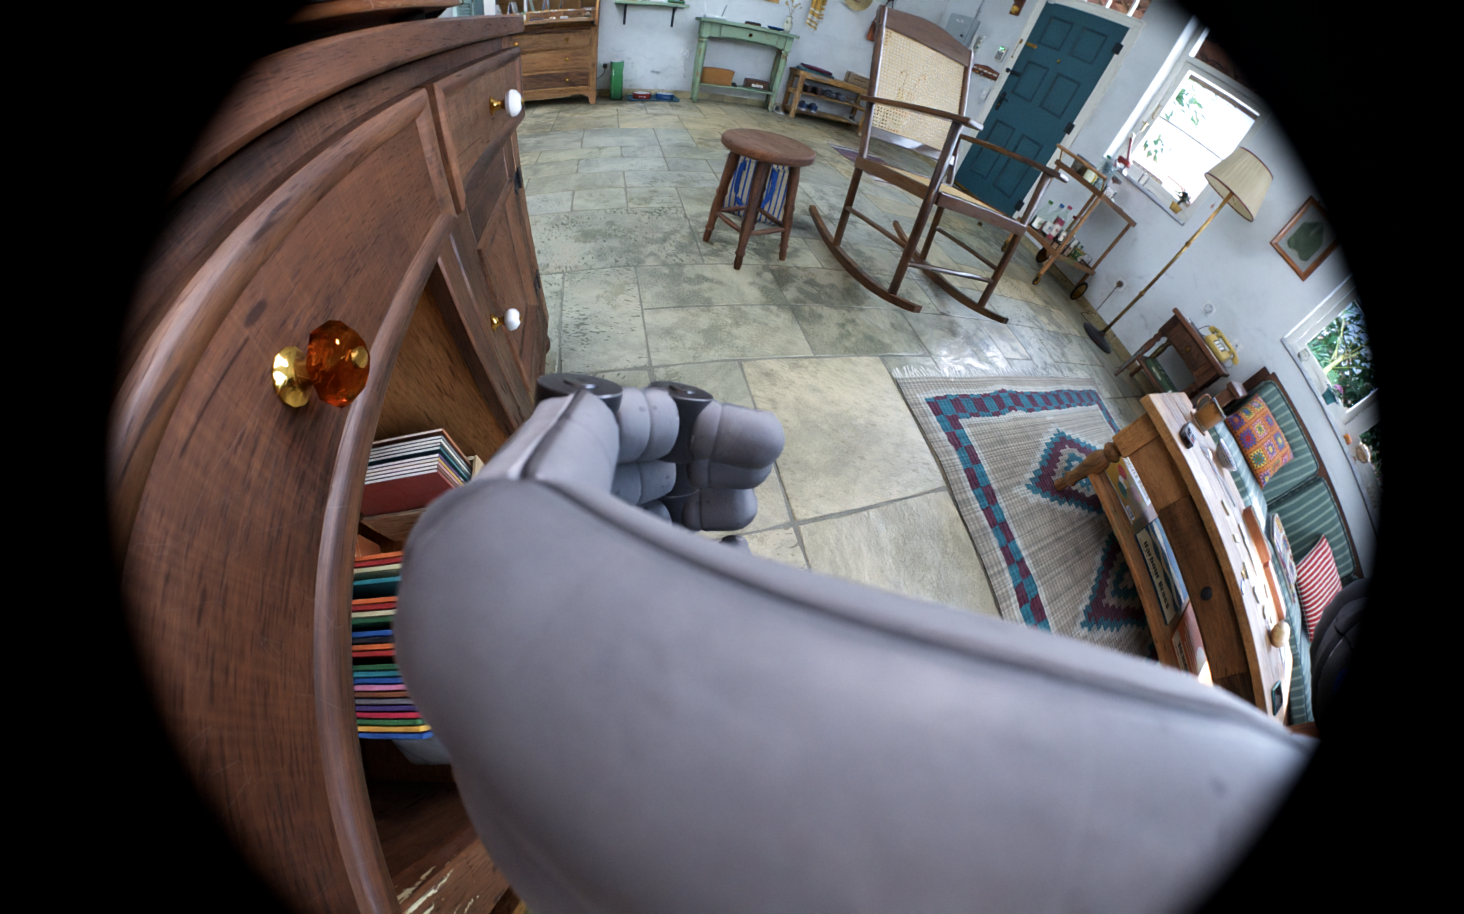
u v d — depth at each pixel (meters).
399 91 0.132
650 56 2.226
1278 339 0.800
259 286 0.065
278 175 0.062
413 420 0.429
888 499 0.884
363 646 0.188
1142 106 1.052
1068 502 1.026
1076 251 1.764
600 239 1.179
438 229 0.210
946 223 2.031
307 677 0.075
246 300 0.060
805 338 1.102
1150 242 1.430
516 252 0.547
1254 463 0.882
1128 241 1.579
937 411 1.066
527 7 1.423
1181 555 0.609
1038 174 2.023
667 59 2.290
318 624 0.088
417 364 0.356
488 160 0.290
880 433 0.979
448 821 0.224
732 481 0.088
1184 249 1.114
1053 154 1.826
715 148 1.881
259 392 0.072
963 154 2.609
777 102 2.888
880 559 0.805
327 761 0.066
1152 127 1.105
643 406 0.059
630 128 1.920
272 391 0.078
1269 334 0.849
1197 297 1.243
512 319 0.416
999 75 1.871
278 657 0.064
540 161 1.496
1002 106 2.015
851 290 1.292
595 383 0.055
